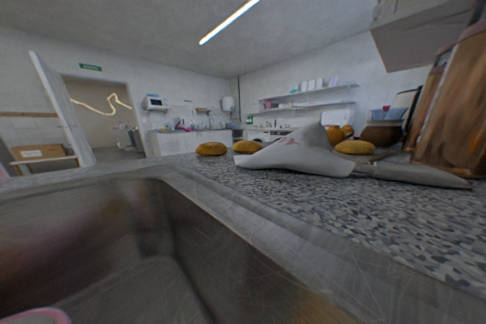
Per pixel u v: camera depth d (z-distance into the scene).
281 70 3.072
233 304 0.116
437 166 0.185
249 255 0.089
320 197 0.137
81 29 1.933
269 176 0.196
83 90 5.334
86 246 0.182
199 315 0.159
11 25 1.836
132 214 0.209
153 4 1.558
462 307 0.052
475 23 0.151
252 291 0.094
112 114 6.002
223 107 4.032
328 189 0.154
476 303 0.053
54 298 0.170
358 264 0.069
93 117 5.660
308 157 0.190
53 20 1.763
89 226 0.181
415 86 1.915
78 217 0.174
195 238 0.148
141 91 2.921
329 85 2.355
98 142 5.915
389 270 0.065
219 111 4.216
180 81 3.353
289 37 2.190
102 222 0.189
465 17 0.378
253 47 2.454
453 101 0.168
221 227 0.106
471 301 0.053
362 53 2.172
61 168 2.447
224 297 0.126
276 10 1.669
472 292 0.059
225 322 0.134
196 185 0.165
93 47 2.370
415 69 1.878
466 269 0.068
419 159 0.201
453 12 0.360
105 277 0.199
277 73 3.149
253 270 0.089
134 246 0.217
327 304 0.058
